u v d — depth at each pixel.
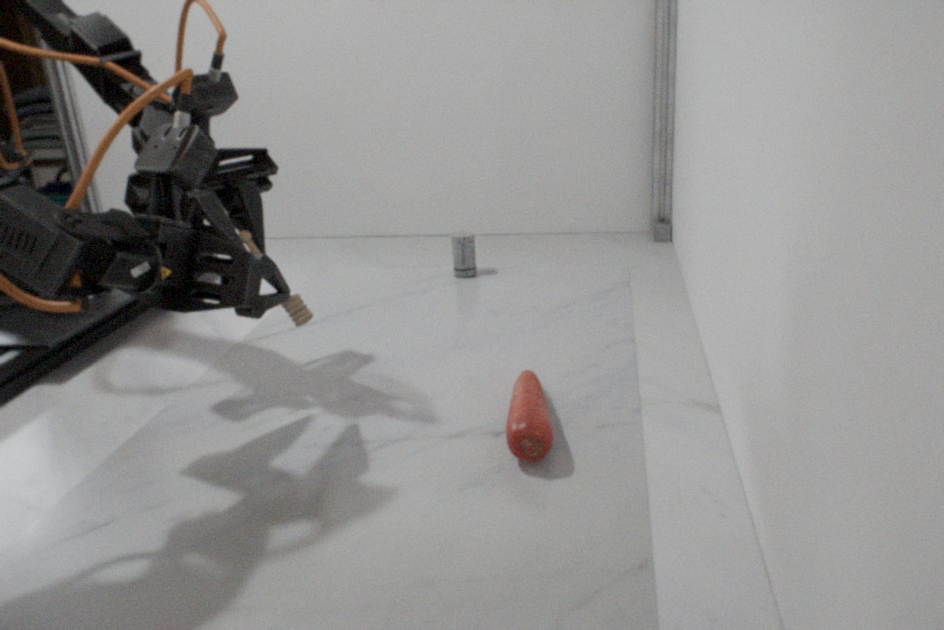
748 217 0.557
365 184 1.328
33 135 2.697
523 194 1.290
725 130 0.666
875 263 0.293
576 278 1.072
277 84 1.291
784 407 0.444
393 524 0.564
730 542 0.523
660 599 0.477
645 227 1.277
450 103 1.256
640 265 1.112
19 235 0.491
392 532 0.555
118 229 0.539
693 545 0.523
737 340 0.605
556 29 1.191
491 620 0.468
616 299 0.983
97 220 0.529
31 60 3.774
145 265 0.564
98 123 1.367
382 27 1.231
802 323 0.403
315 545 0.546
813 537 0.382
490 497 0.589
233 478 0.637
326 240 1.355
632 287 1.024
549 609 0.473
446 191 1.309
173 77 0.585
